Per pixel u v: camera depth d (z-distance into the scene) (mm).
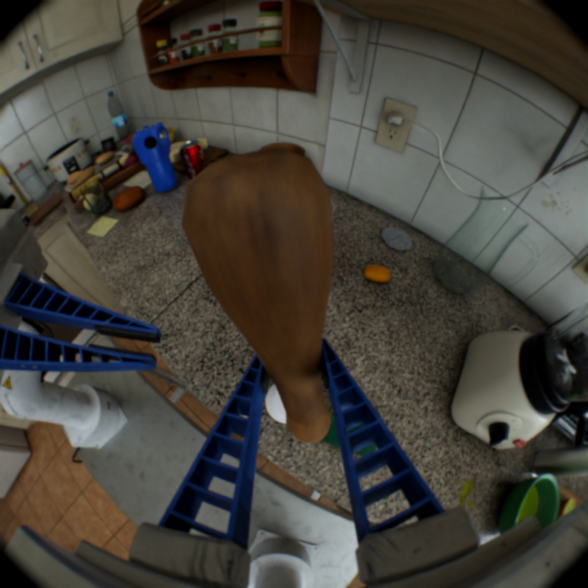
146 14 273
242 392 89
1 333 52
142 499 301
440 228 483
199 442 391
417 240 508
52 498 562
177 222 511
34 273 88
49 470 664
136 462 345
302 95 441
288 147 556
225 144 728
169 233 489
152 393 436
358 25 233
